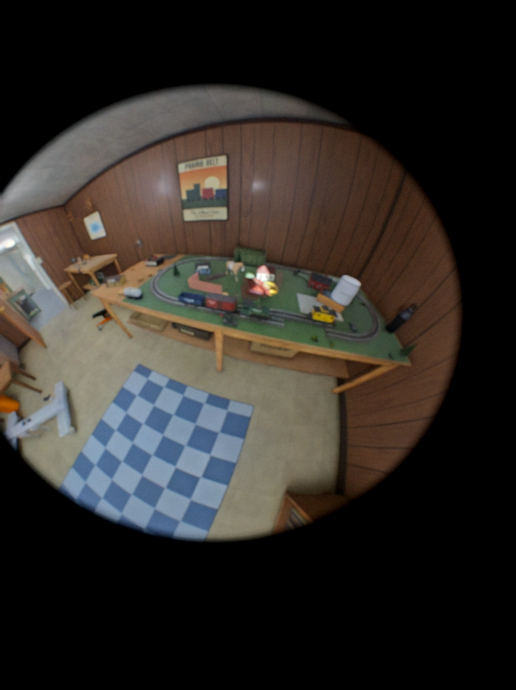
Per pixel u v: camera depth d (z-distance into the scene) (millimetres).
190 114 327
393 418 292
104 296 893
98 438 621
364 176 384
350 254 861
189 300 694
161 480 464
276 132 404
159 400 958
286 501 291
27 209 710
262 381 1077
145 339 1472
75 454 458
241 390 1030
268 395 974
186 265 1220
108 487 339
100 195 1111
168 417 851
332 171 478
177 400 967
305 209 786
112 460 513
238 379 1109
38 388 800
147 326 1320
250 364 1216
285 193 754
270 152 541
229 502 356
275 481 442
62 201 1142
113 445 608
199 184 886
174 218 1213
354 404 632
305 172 570
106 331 1565
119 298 854
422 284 310
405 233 373
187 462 587
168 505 322
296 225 914
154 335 1518
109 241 1704
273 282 936
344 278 620
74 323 1691
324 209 718
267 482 445
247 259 1134
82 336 1484
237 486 446
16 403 536
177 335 1250
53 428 554
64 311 1968
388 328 496
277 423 784
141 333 1542
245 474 512
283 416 819
